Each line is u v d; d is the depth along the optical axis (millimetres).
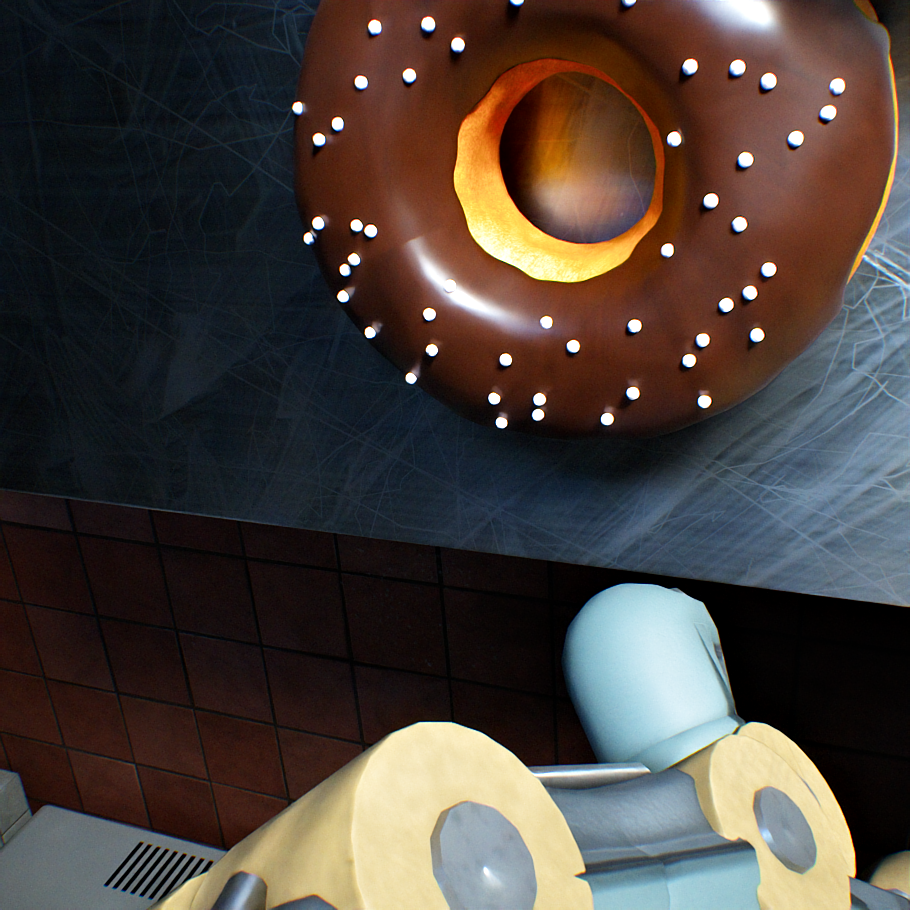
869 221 159
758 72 148
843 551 217
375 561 1435
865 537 214
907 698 1230
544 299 180
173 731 1754
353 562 1451
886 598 218
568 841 52
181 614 1624
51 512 1633
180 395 264
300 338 244
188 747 1758
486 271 182
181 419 268
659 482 226
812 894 65
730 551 227
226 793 1775
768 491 218
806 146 151
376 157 172
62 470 291
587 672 95
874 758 1282
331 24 171
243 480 269
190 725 1731
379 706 1553
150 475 280
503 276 183
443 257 180
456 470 244
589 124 199
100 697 1787
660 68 153
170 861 1759
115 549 1616
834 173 153
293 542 1475
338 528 264
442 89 168
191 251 244
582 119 199
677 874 57
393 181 174
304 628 1539
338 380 245
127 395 271
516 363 181
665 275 165
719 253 159
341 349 241
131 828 1837
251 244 237
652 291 166
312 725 1624
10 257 265
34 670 1822
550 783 64
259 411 257
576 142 201
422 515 253
